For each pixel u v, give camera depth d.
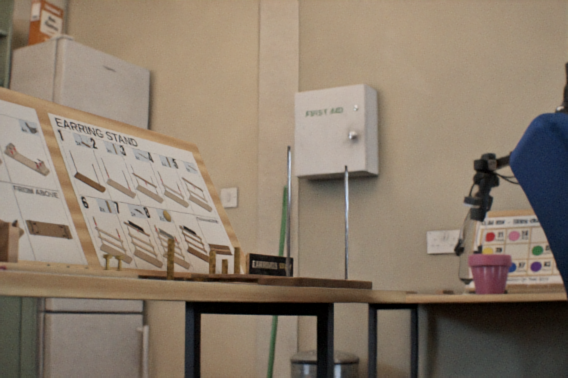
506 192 3.026
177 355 3.689
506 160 2.743
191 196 1.608
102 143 1.446
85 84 3.531
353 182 3.358
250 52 3.705
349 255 3.324
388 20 3.373
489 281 2.515
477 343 3.004
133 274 1.043
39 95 3.471
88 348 3.428
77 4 4.332
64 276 0.750
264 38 3.669
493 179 2.745
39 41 3.673
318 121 3.328
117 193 1.398
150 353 3.769
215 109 3.761
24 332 3.202
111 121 1.515
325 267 3.371
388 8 3.380
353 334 3.267
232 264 1.591
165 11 3.999
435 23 3.263
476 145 3.111
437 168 3.181
